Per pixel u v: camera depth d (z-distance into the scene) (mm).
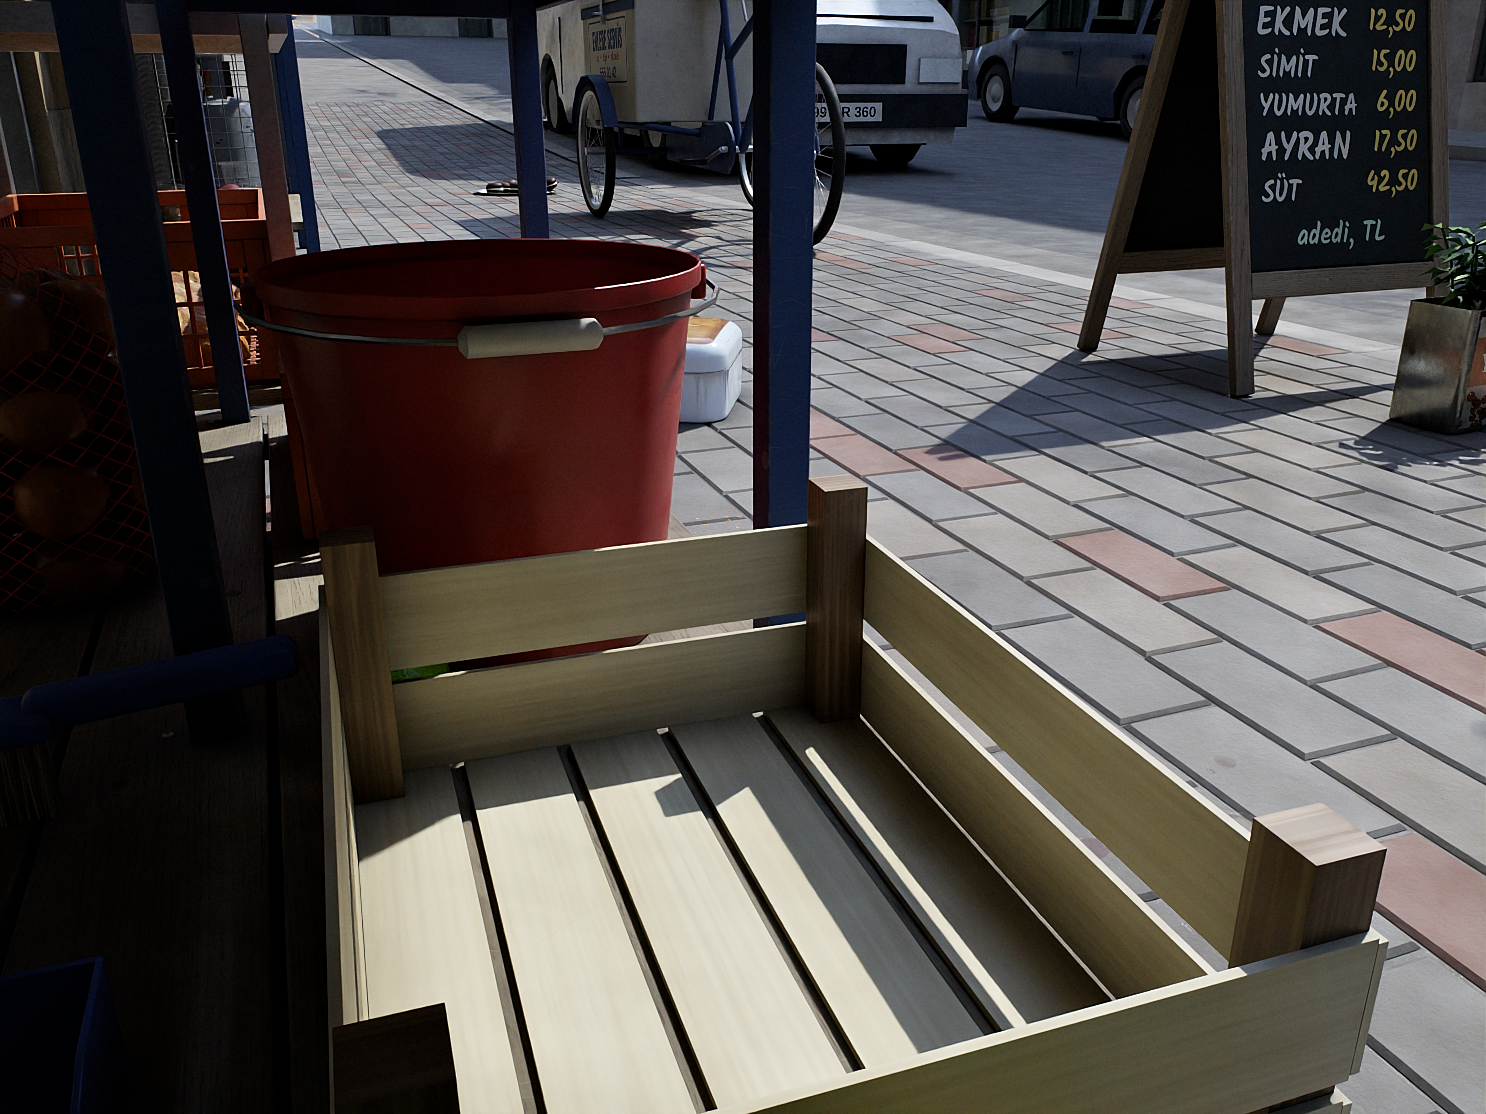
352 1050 276
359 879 582
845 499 671
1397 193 2146
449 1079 268
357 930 484
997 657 556
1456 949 731
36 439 818
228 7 1259
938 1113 318
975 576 1298
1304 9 2037
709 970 515
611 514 758
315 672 791
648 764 673
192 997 506
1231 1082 356
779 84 701
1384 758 941
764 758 679
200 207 1307
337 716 552
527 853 594
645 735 704
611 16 4848
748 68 4799
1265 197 2045
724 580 692
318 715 736
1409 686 1056
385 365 679
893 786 652
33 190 2740
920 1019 487
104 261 606
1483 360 1803
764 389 770
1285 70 2035
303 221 3117
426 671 684
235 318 1372
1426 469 1667
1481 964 718
